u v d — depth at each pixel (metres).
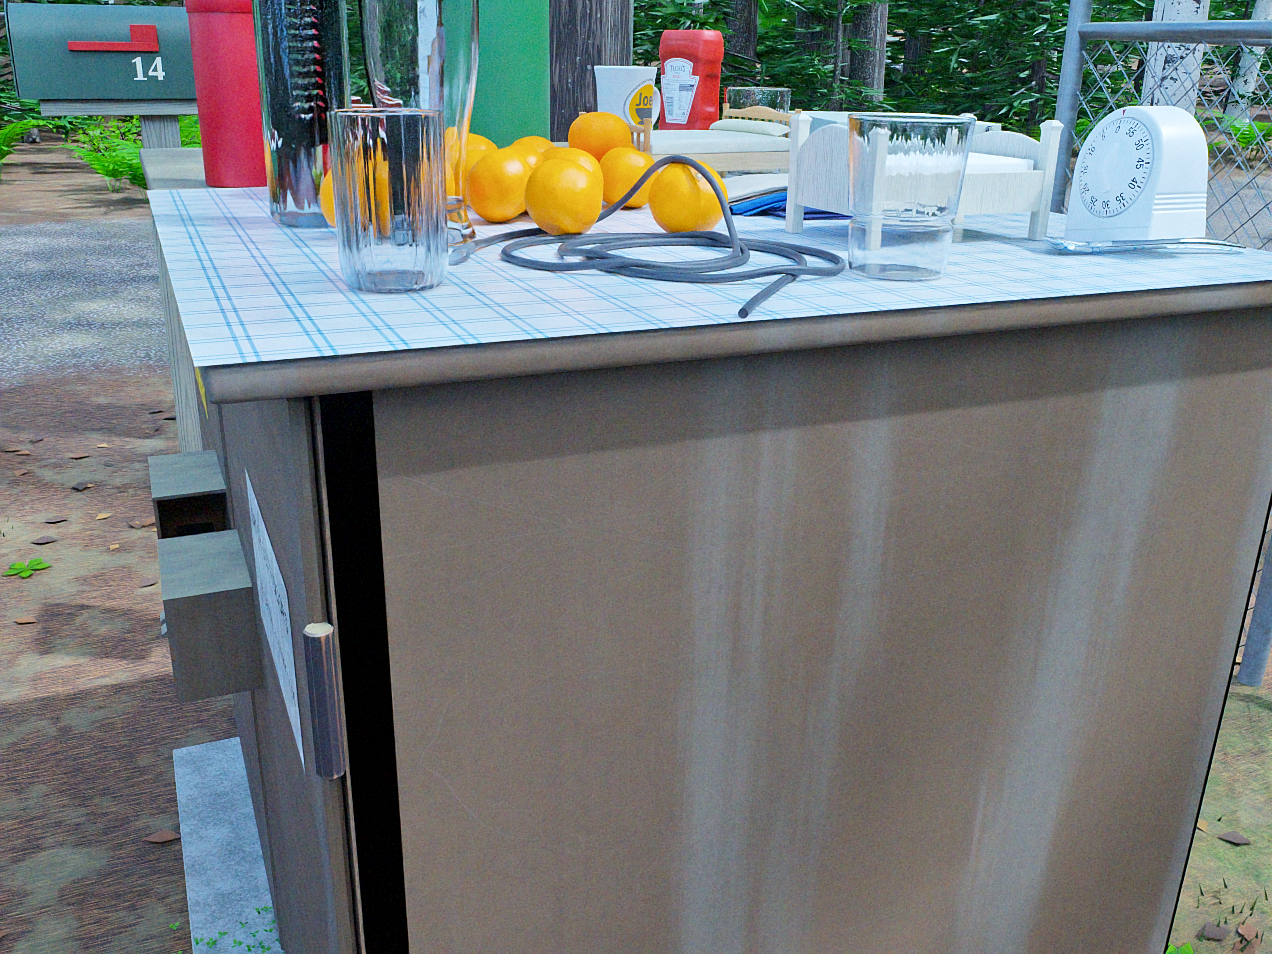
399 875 0.663
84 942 1.566
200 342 0.541
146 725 2.076
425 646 0.620
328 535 0.576
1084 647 0.845
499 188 0.907
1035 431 0.752
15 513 3.006
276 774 1.030
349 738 0.619
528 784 0.679
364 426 0.565
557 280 0.705
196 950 1.555
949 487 0.737
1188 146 0.815
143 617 2.471
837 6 11.884
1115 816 0.932
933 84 15.018
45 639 2.370
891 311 0.649
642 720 0.698
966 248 0.859
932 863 0.856
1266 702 2.221
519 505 0.615
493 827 0.679
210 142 1.139
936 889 0.868
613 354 0.585
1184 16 4.315
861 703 0.769
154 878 1.692
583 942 0.739
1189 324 0.778
